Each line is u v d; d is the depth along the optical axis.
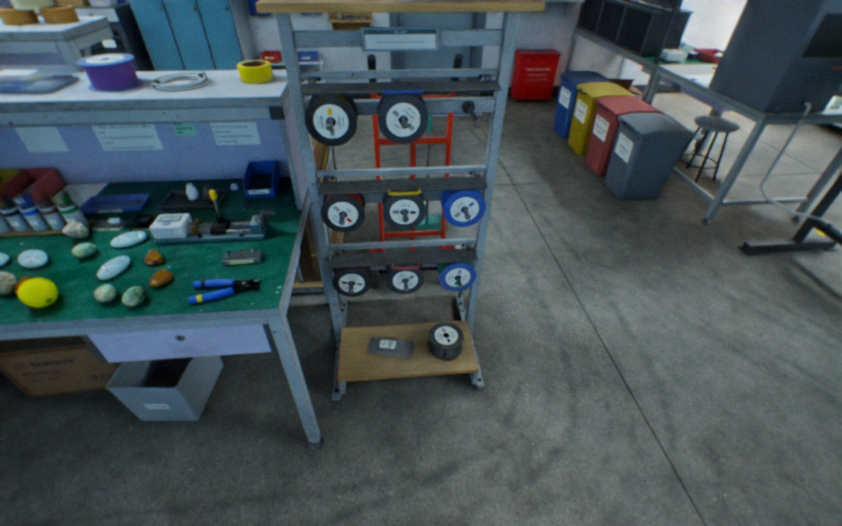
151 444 1.555
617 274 2.357
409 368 1.672
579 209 2.910
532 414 1.665
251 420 1.635
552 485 1.452
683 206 2.954
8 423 1.617
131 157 1.529
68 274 1.161
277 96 1.191
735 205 2.971
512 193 3.082
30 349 1.537
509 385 1.771
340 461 1.511
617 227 2.735
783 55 2.195
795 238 2.511
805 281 2.322
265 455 1.526
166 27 3.766
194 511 1.377
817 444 1.577
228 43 3.894
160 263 1.202
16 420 1.627
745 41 2.417
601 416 1.661
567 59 4.675
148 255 1.190
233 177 1.617
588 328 2.032
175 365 1.732
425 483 1.453
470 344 1.772
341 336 1.801
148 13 3.686
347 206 1.337
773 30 2.244
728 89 2.551
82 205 1.410
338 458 1.520
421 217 1.392
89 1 3.670
